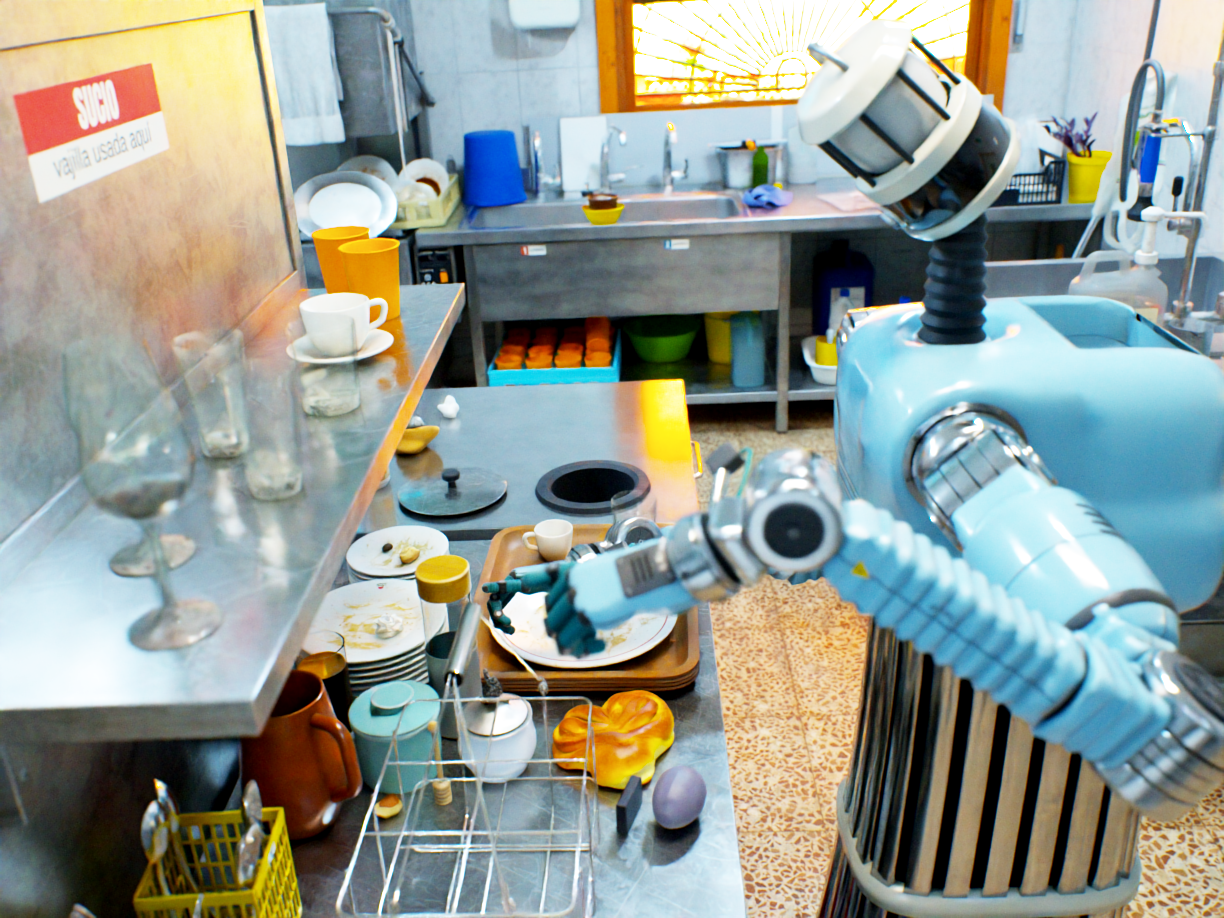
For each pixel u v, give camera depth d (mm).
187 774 1267
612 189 4745
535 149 4358
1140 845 2403
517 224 4613
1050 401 1100
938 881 1393
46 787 978
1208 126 2513
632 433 2320
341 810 1331
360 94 3975
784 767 2671
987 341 1196
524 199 4630
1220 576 1186
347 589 1634
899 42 1041
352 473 1085
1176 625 893
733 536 759
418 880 1225
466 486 2087
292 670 1299
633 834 1272
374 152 4709
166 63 1276
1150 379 1100
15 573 927
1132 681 787
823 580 3437
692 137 4719
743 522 754
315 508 1019
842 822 1496
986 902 1366
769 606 3317
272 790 1240
